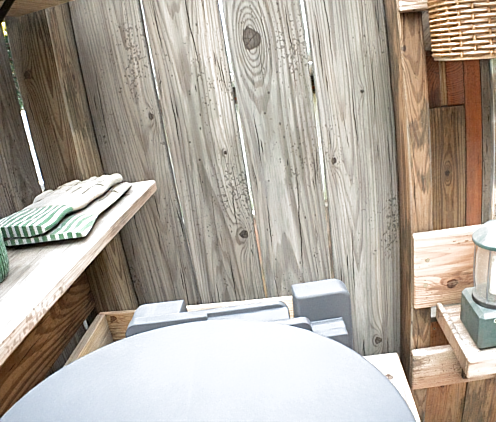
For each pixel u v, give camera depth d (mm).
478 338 596
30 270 417
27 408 57
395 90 694
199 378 60
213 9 692
